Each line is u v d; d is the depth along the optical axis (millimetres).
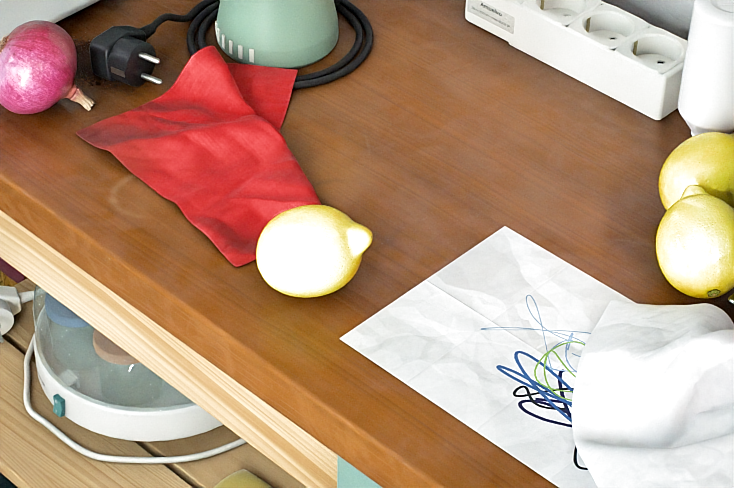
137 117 1348
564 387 1130
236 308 1183
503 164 1314
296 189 1267
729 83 1259
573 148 1331
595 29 1413
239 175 1288
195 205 1261
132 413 1624
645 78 1349
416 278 1211
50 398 1677
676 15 1430
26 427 1677
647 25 1391
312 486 1254
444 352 1153
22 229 1397
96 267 1248
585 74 1393
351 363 1144
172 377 1330
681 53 1362
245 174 1290
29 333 1778
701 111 1279
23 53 1303
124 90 1378
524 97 1382
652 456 1031
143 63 1373
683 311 1154
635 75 1355
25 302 1814
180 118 1337
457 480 1067
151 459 1640
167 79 1391
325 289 1169
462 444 1090
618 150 1331
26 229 1391
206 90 1356
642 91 1357
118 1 1479
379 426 1101
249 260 1220
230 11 1392
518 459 1080
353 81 1394
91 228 1246
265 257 1166
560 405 1117
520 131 1347
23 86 1304
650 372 1094
